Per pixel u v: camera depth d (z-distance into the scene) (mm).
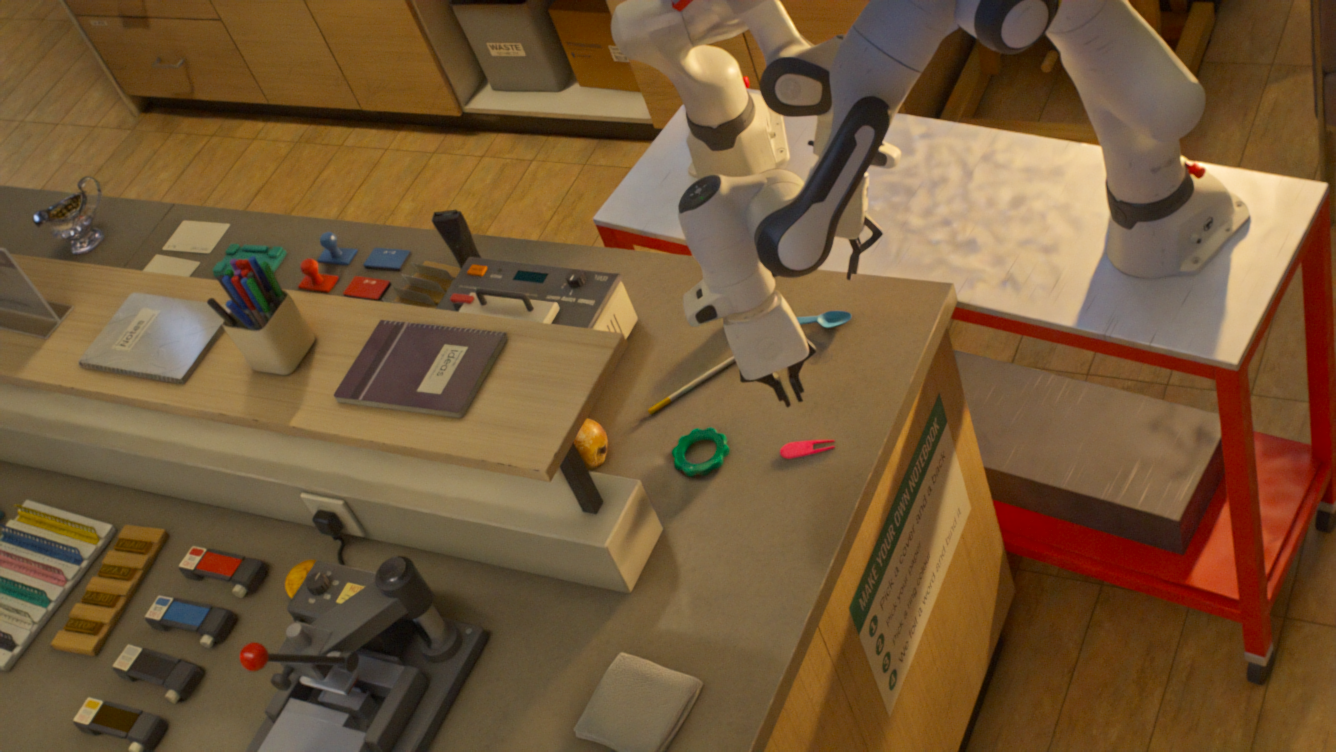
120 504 2955
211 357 2561
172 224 3472
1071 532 3183
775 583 2439
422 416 2342
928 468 2786
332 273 3212
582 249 3049
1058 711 3196
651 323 2870
